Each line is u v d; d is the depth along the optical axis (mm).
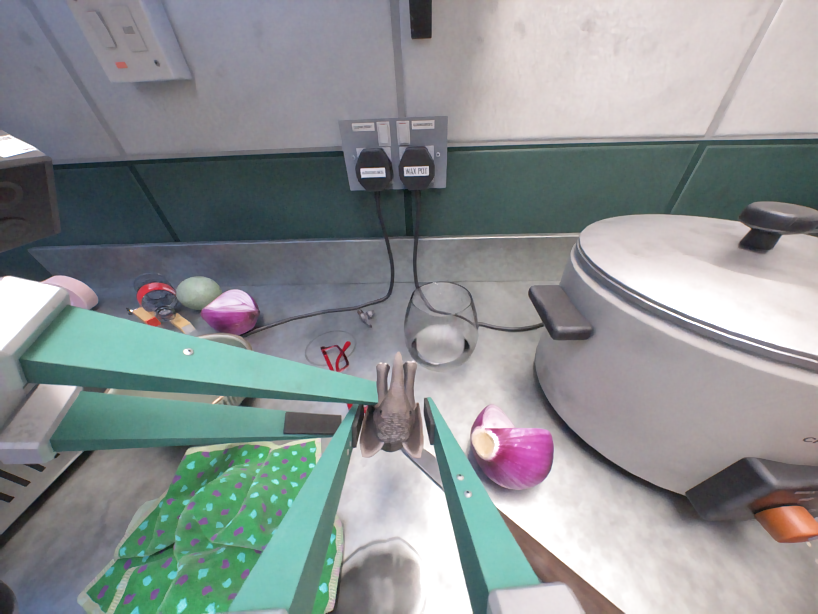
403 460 255
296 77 346
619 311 180
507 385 320
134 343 78
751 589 178
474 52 326
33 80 350
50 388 94
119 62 306
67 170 421
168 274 520
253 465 248
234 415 126
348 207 450
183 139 391
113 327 77
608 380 203
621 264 192
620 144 385
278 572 57
